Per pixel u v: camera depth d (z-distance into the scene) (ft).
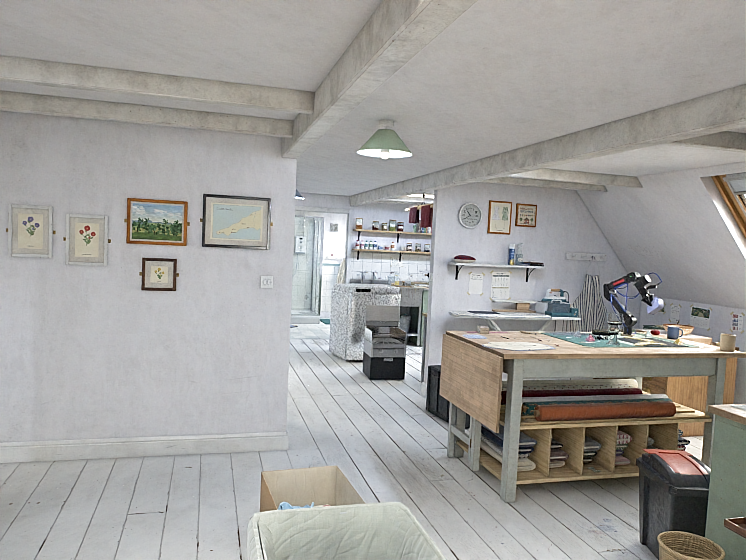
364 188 25.890
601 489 12.836
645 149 13.285
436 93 9.326
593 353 12.077
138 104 11.173
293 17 6.438
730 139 11.038
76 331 12.949
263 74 8.725
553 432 13.478
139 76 8.895
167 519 10.537
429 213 23.761
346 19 6.421
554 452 12.689
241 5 6.175
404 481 12.754
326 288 39.392
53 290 12.769
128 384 13.313
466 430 16.544
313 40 7.144
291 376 22.079
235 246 13.646
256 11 6.319
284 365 14.216
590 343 13.343
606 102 9.373
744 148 11.138
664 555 8.421
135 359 13.313
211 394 13.812
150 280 13.240
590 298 21.197
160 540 9.806
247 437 14.059
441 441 15.503
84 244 12.830
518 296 20.687
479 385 12.354
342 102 8.119
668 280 20.008
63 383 12.956
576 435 12.647
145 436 13.491
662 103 9.269
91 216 12.800
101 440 13.213
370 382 21.729
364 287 25.166
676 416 13.191
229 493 11.735
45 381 12.858
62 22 6.942
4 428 12.713
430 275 19.931
